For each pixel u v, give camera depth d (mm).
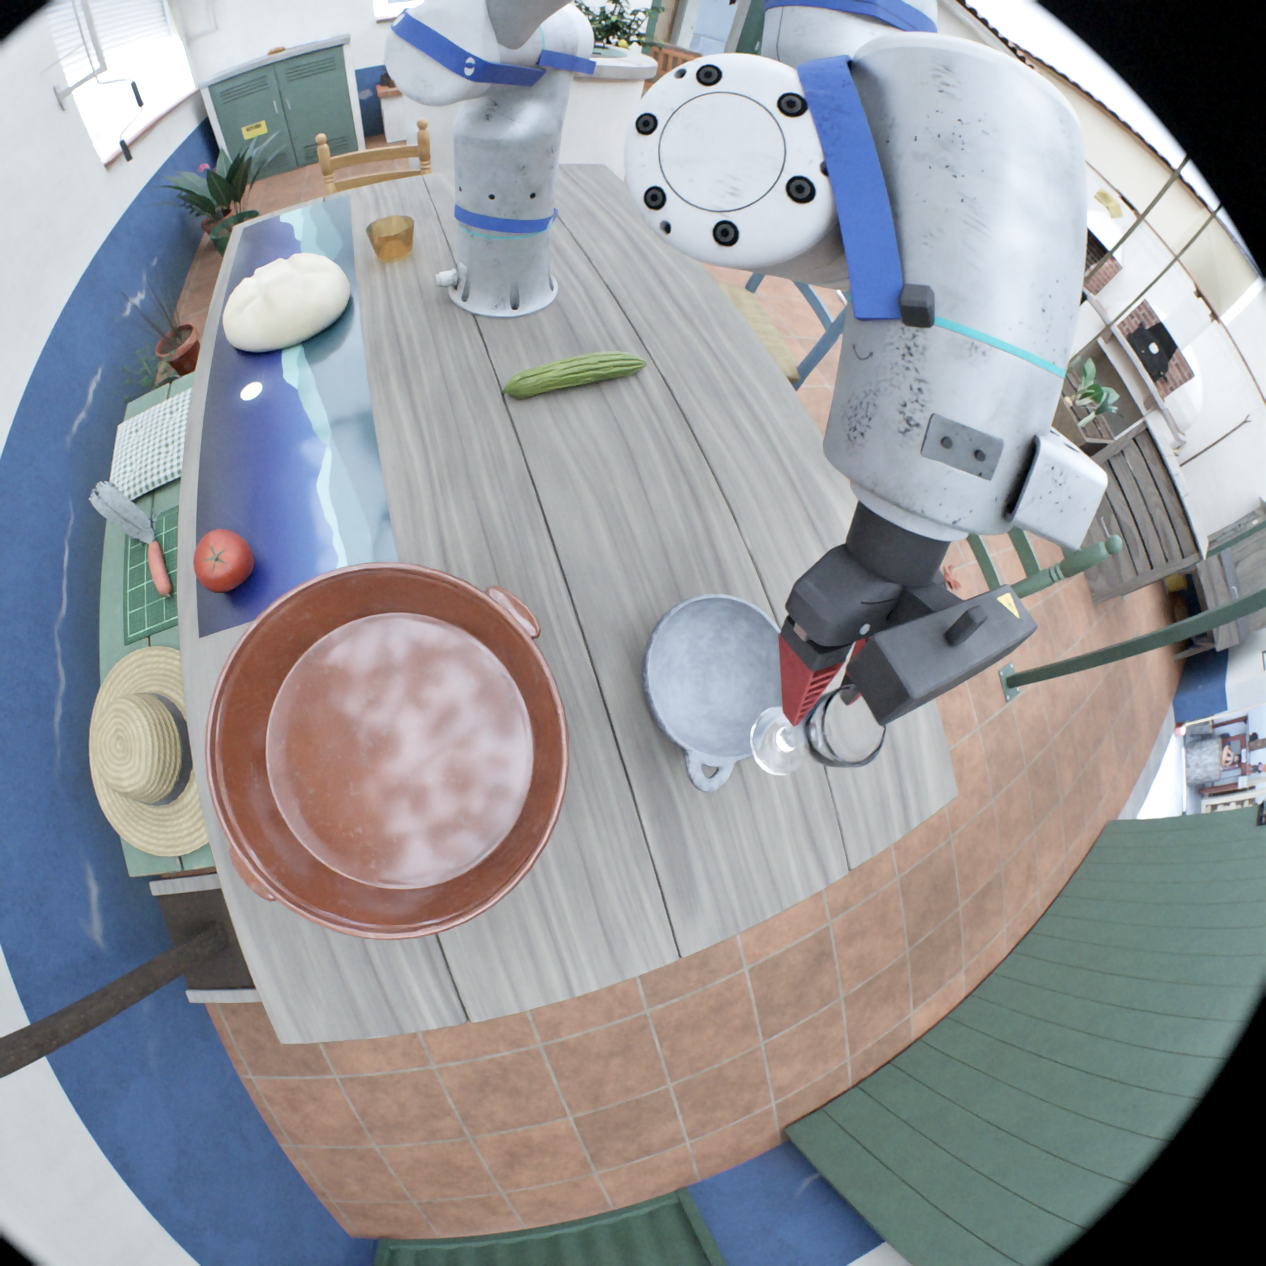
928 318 96
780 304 1720
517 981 367
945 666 142
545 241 473
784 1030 992
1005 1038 676
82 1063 393
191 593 433
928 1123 573
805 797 428
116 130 669
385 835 386
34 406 714
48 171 401
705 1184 798
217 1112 659
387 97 1666
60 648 825
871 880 1122
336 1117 837
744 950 1059
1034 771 1248
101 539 1054
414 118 1209
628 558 476
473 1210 760
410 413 504
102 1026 513
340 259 582
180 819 636
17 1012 318
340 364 519
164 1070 601
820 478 528
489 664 431
